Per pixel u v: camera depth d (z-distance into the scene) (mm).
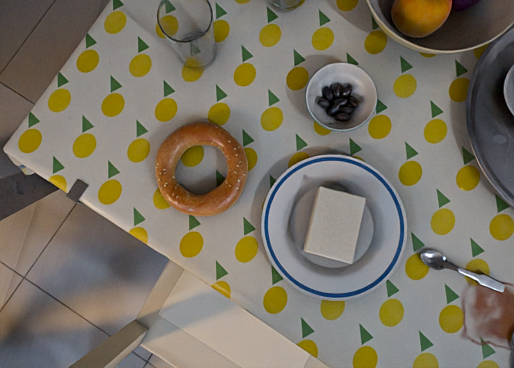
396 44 612
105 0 1448
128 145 599
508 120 589
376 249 559
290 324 559
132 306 1299
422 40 594
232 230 578
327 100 584
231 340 840
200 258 573
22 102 1401
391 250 554
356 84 590
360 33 616
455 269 556
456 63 606
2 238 1338
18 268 1323
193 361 837
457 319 555
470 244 569
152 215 583
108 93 610
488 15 585
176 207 561
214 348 839
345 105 595
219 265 571
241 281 568
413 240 571
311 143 594
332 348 553
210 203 554
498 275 563
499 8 578
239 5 626
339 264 563
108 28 625
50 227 1340
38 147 601
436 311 557
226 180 564
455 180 582
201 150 595
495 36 537
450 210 576
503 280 562
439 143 590
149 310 853
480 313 555
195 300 853
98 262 1320
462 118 594
